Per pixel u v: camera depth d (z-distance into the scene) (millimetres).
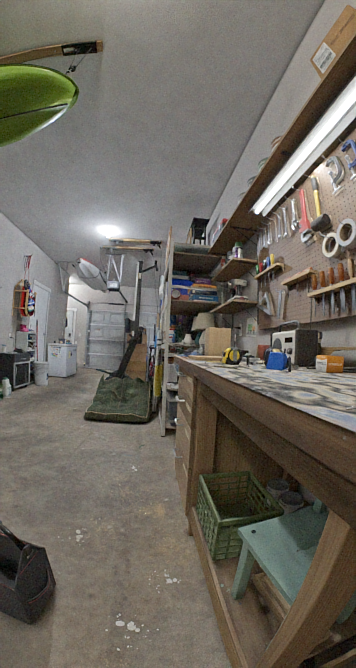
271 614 354
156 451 1993
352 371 607
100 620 421
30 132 1007
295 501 791
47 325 5676
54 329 6168
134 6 625
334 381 432
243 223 1737
